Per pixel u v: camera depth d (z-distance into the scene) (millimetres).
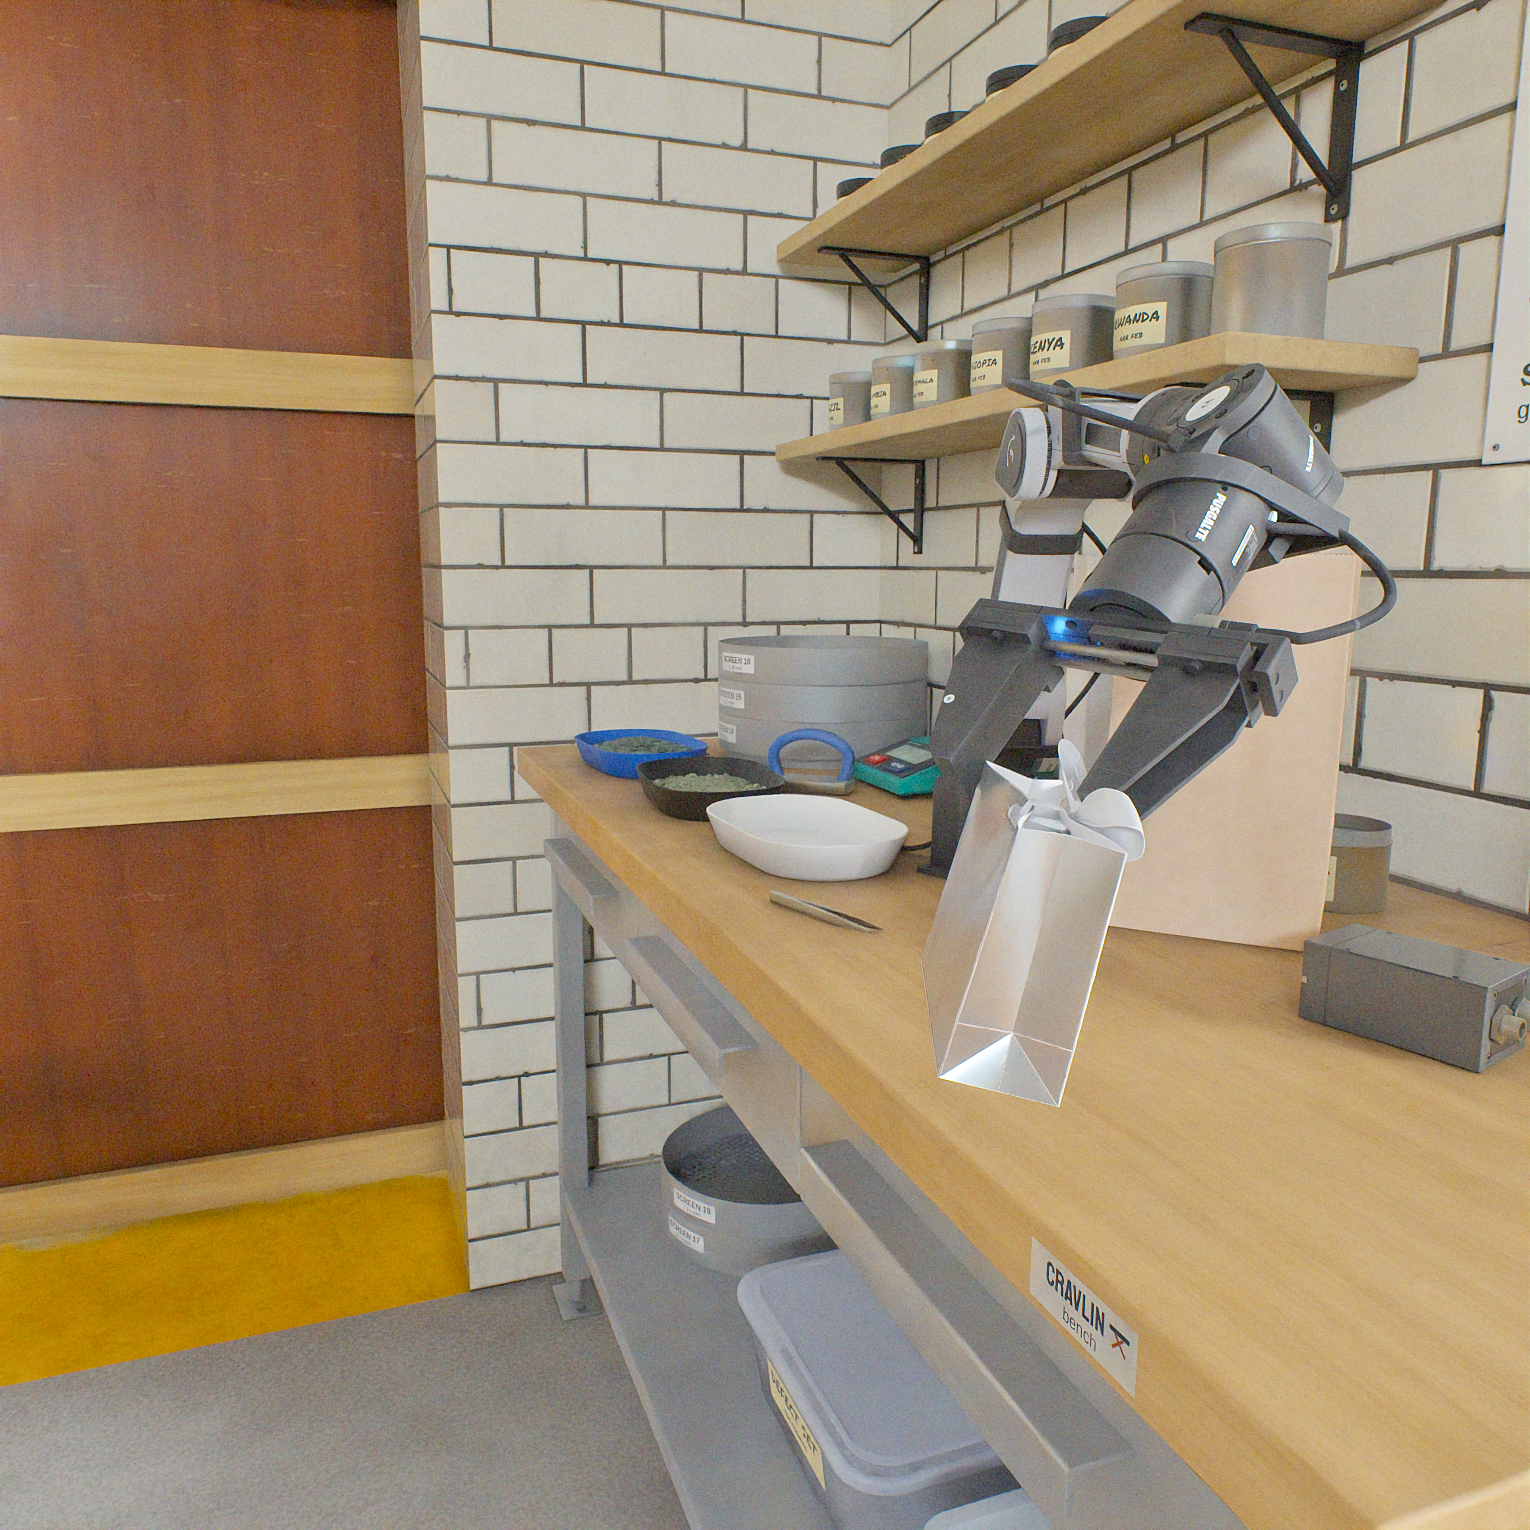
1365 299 1044
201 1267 1974
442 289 1668
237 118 1904
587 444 1770
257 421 1981
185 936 2064
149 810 1991
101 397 1876
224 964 2093
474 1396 1671
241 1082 2134
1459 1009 650
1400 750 1035
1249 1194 522
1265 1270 466
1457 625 976
